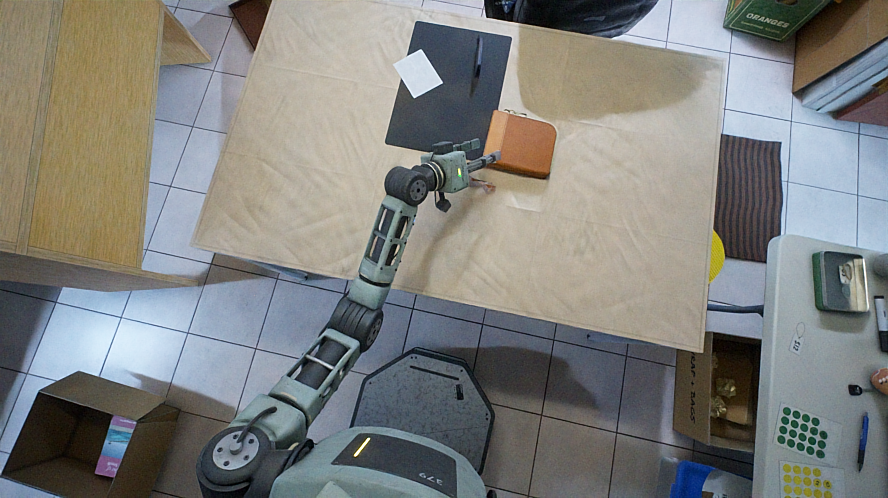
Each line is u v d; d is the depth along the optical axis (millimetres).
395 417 1427
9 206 1036
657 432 1650
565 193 1071
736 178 1856
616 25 1396
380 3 1197
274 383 1708
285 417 625
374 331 848
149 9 1598
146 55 1565
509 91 1133
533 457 1637
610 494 1606
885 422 960
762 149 1883
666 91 1127
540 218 1058
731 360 1680
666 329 997
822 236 1803
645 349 1716
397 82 1144
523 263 1035
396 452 628
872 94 1743
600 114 1115
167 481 1637
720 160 1875
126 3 1480
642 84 1132
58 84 1193
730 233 1806
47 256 1126
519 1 1306
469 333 1739
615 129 1106
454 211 1065
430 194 1076
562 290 1020
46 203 1133
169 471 1645
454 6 2068
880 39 1580
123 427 1591
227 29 2059
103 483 1544
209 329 1757
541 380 1697
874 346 995
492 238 1049
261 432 598
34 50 1128
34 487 1417
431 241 1050
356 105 1131
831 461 944
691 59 1146
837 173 1861
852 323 1007
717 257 1535
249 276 1802
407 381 1451
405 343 1736
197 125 1953
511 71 1146
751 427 1645
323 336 790
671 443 1641
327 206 1073
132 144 1464
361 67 1155
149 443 1501
